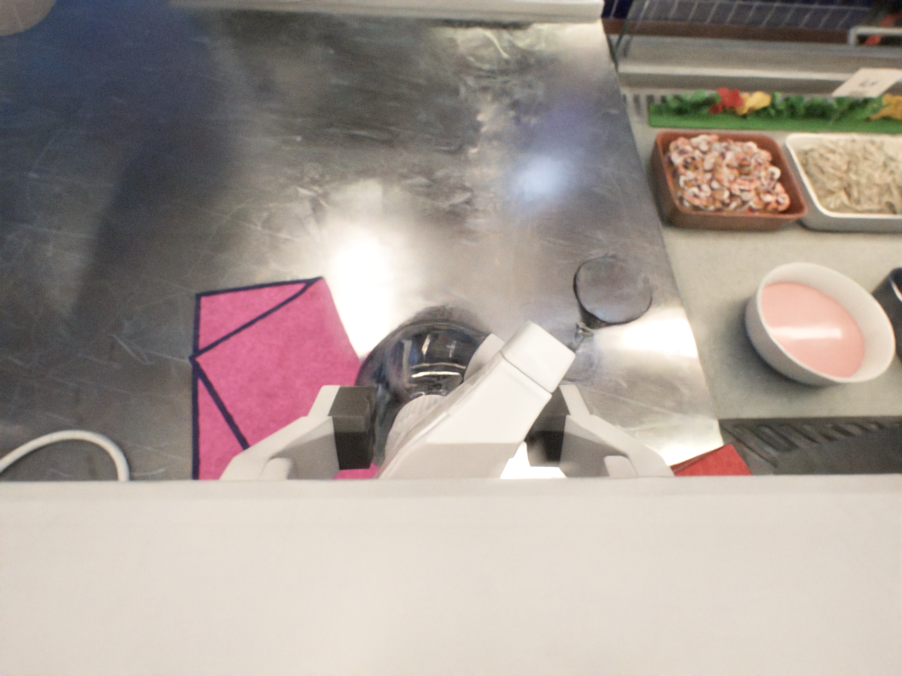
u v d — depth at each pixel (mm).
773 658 54
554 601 60
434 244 543
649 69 743
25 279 489
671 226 670
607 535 70
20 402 431
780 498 77
